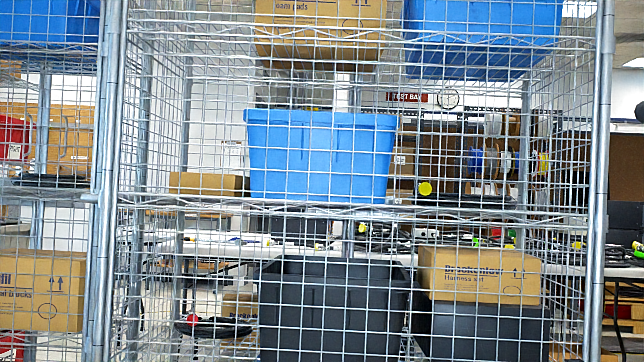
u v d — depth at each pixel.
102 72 1.956
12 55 2.216
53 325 1.999
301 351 1.626
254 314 4.744
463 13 1.733
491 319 1.801
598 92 1.609
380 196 1.781
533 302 1.835
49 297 2.002
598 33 1.612
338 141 1.768
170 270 8.070
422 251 2.110
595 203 1.610
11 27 2.037
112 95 1.645
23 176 2.081
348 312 1.727
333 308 1.732
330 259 2.301
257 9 1.862
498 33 1.625
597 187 1.606
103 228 1.638
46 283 2.003
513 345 1.799
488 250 2.065
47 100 2.369
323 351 1.625
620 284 6.106
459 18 1.734
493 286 1.841
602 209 1.597
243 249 3.764
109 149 1.642
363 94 10.239
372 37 1.865
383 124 1.757
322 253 3.749
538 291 1.835
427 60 1.979
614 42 1.605
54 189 1.958
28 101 8.173
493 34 1.625
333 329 1.625
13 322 1.956
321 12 1.864
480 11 1.731
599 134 1.608
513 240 4.620
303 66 2.151
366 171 1.776
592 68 10.129
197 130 8.095
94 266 1.939
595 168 1.605
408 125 7.036
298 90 10.274
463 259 1.847
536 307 1.810
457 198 1.957
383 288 1.623
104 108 1.949
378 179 1.777
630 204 4.480
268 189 1.780
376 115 1.631
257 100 8.594
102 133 1.947
